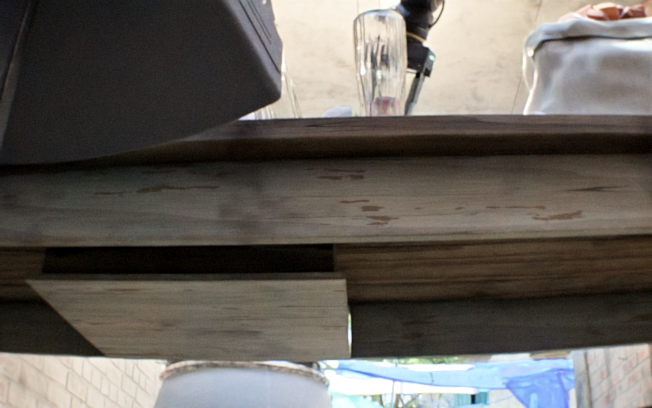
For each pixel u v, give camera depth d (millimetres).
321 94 4501
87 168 1041
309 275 1114
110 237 990
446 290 1481
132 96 791
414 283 1447
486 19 3873
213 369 1768
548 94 1187
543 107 1167
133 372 3712
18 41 591
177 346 1429
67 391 2806
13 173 1044
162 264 1161
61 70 745
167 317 1272
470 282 1444
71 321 1310
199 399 1720
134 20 681
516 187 994
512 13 3821
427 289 1474
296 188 1009
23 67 737
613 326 1484
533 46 1241
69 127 842
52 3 653
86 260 1170
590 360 4826
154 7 666
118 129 848
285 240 987
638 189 984
